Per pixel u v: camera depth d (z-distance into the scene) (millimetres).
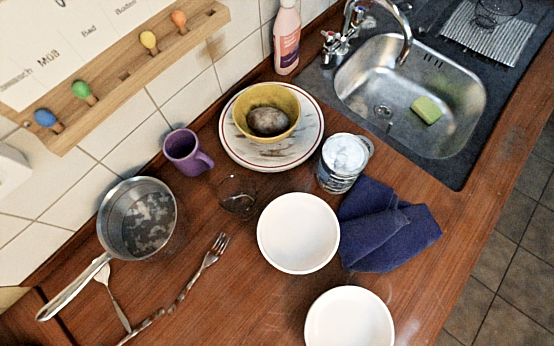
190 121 626
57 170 414
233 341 475
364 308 482
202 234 561
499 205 559
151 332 483
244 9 528
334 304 488
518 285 1292
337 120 662
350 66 811
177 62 484
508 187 575
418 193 579
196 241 555
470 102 765
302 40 781
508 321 1229
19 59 282
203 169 599
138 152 548
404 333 468
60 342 479
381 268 498
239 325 486
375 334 460
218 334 480
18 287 496
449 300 486
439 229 530
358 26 751
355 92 911
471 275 1324
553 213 1437
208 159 544
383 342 440
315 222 554
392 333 421
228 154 610
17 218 405
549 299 1263
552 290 1279
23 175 326
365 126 670
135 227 565
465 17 835
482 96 716
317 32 794
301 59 749
